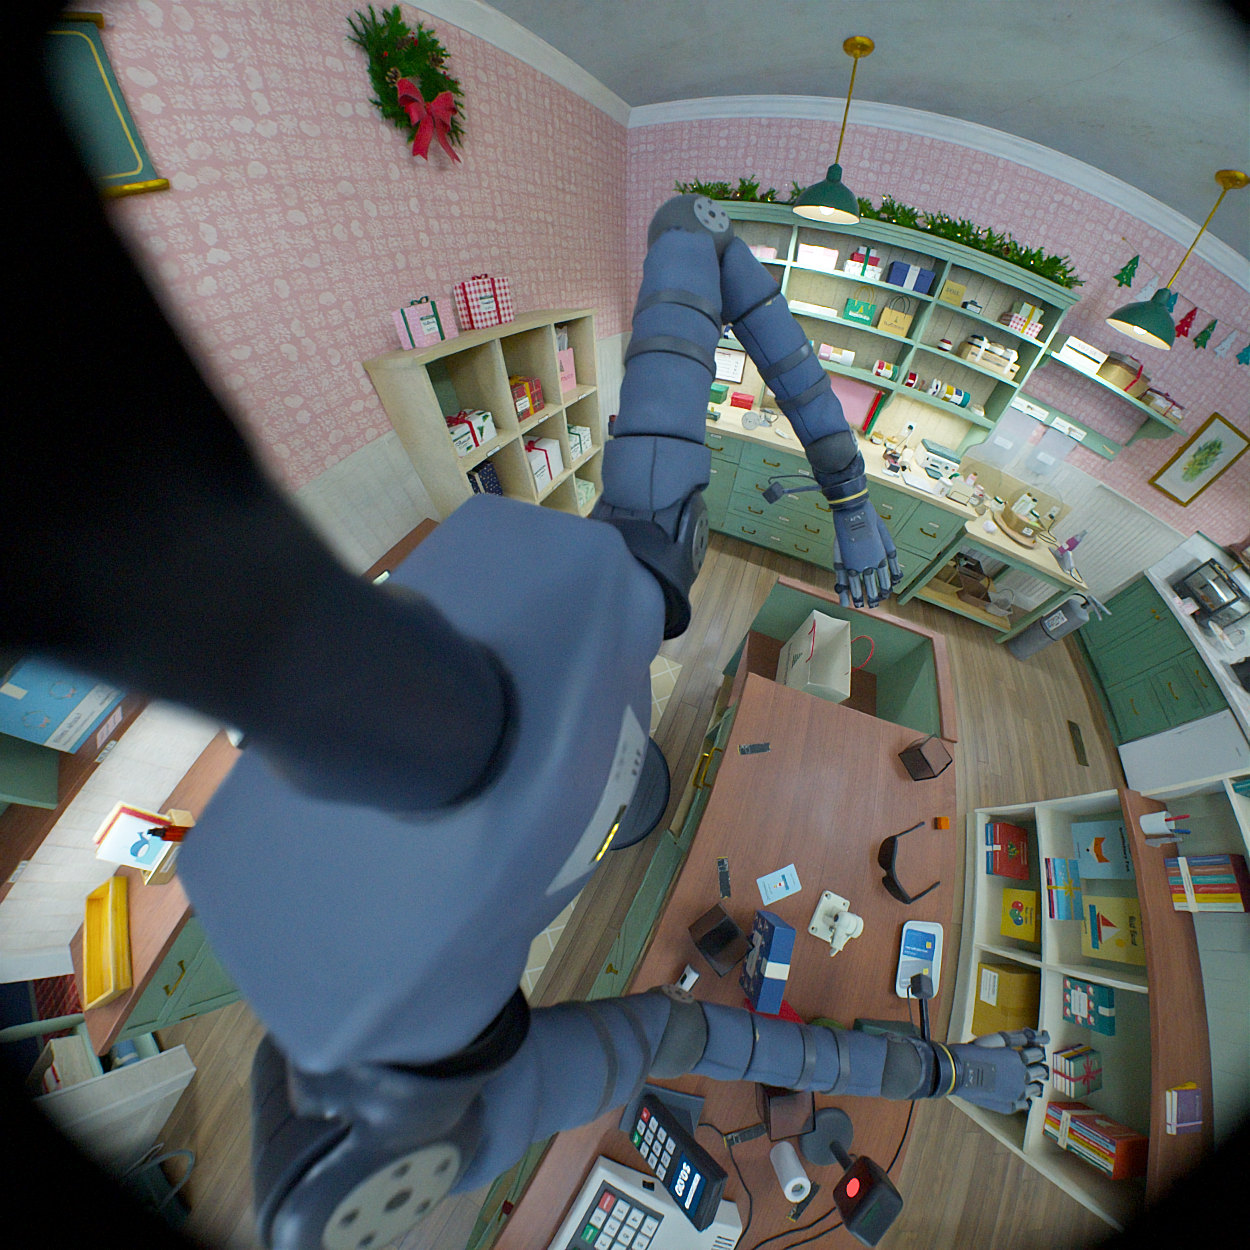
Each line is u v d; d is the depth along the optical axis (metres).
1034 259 0.652
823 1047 0.148
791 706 0.695
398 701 0.054
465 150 0.574
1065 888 0.470
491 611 0.142
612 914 0.935
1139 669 1.046
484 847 0.080
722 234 0.214
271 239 0.337
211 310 0.306
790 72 0.536
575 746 0.113
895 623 0.831
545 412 1.210
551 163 0.848
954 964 0.633
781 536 2.097
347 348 0.643
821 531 1.918
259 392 0.480
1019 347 0.998
